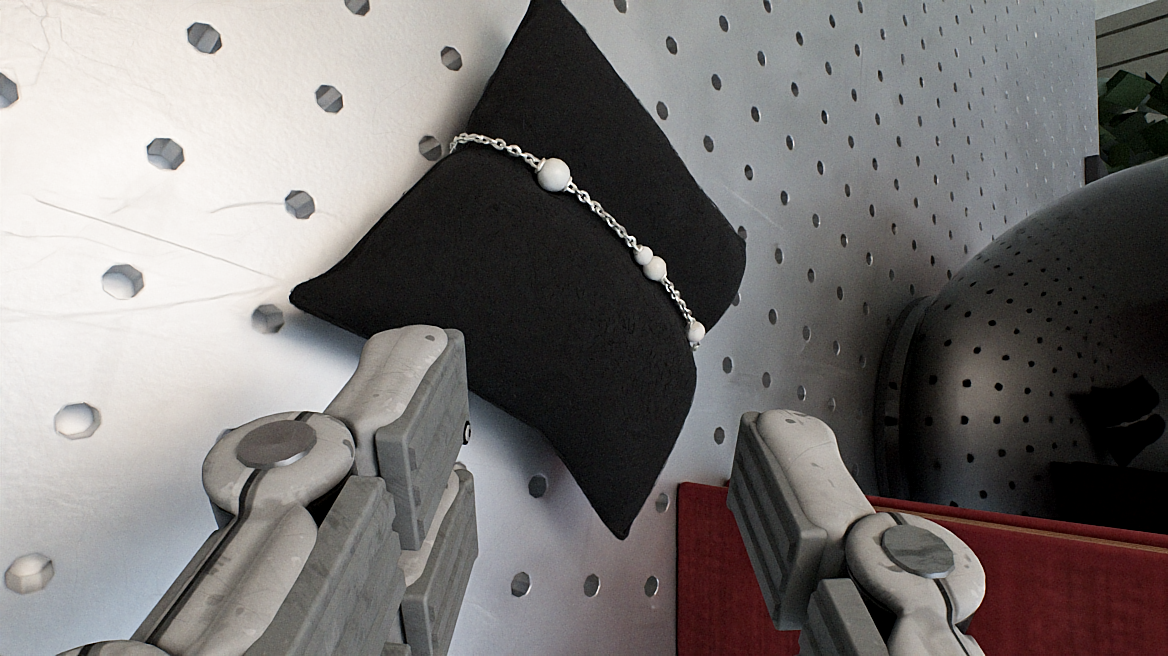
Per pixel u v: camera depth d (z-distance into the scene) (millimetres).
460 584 102
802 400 265
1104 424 202
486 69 171
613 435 148
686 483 208
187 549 120
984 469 238
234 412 126
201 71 126
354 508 62
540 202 132
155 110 121
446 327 124
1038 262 245
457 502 100
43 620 105
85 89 114
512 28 178
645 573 199
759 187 254
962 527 147
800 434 93
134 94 118
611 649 188
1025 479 223
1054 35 602
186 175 123
